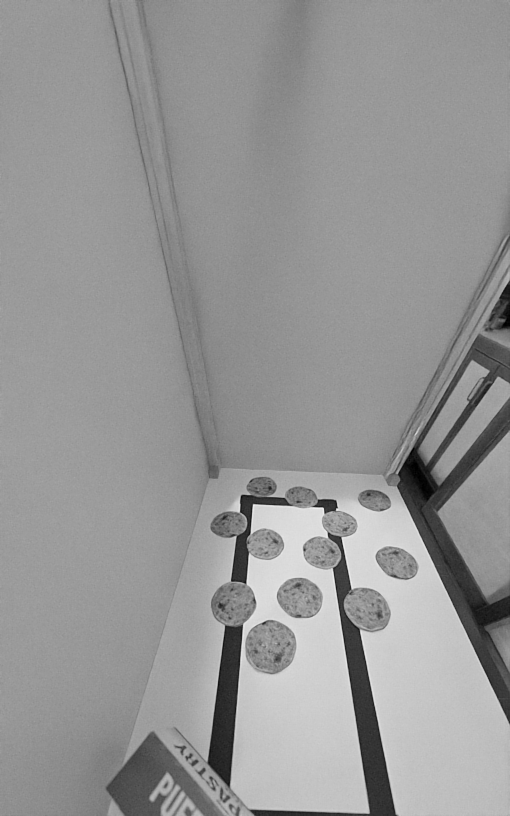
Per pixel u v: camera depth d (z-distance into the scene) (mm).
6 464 162
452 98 281
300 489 666
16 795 177
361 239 367
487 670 398
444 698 369
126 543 302
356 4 245
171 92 283
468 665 399
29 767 186
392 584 491
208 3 247
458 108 286
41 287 181
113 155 251
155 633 391
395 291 411
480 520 1308
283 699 362
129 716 324
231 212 351
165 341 386
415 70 270
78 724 234
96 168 229
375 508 625
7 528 164
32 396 177
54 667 205
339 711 355
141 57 256
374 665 395
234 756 321
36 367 179
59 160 191
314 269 393
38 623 189
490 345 1363
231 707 354
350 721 348
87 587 239
